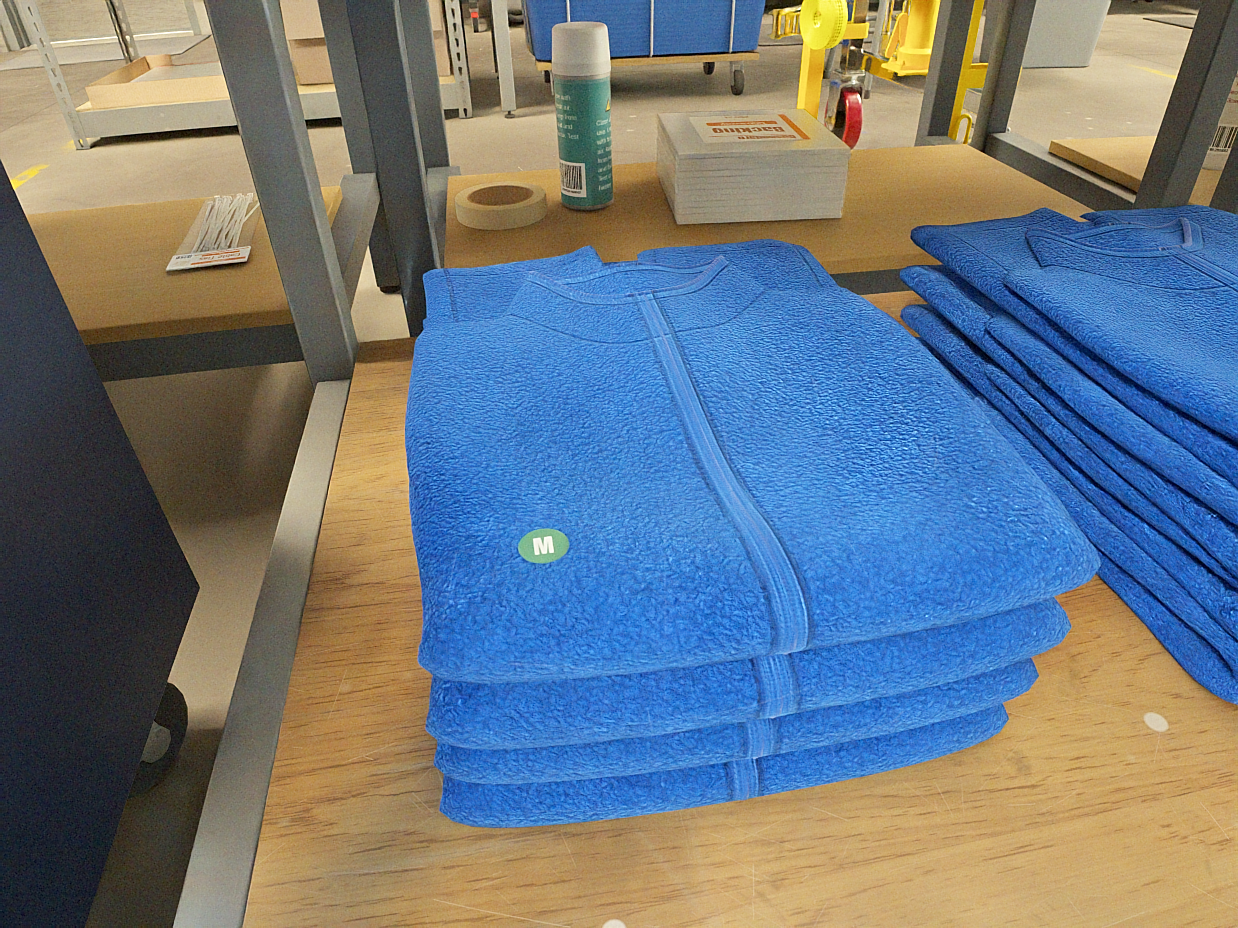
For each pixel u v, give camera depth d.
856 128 1.860
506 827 0.326
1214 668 0.378
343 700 0.392
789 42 3.293
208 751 0.616
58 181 1.923
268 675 0.425
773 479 0.338
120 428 0.495
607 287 0.502
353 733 0.377
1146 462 0.396
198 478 0.908
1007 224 0.608
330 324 0.651
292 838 0.334
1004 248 0.568
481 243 0.891
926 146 1.191
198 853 0.345
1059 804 0.339
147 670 0.493
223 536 0.825
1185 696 0.382
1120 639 0.413
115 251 0.904
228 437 0.976
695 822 0.338
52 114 2.588
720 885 0.316
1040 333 0.477
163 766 0.589
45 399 0.417
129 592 0.483
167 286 0.816
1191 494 0.388
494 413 0.380
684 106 2.380
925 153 1.159
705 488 0.334
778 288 0.516
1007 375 0.517
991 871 0.317
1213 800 0.337
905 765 0.341
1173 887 0.308
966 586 0.279
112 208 1.035
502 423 0.373
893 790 0.348
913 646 0.296
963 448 0.340
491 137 2.124
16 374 0.393
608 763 0.301
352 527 0.499
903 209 0.960
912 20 1.534
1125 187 1.084
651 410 0.385
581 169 0.942
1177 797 0.339
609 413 0.388
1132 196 1.052
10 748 0.354
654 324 0.448
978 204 0.973
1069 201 0.981
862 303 0.462
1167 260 0.520
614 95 2.524
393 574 0.464
